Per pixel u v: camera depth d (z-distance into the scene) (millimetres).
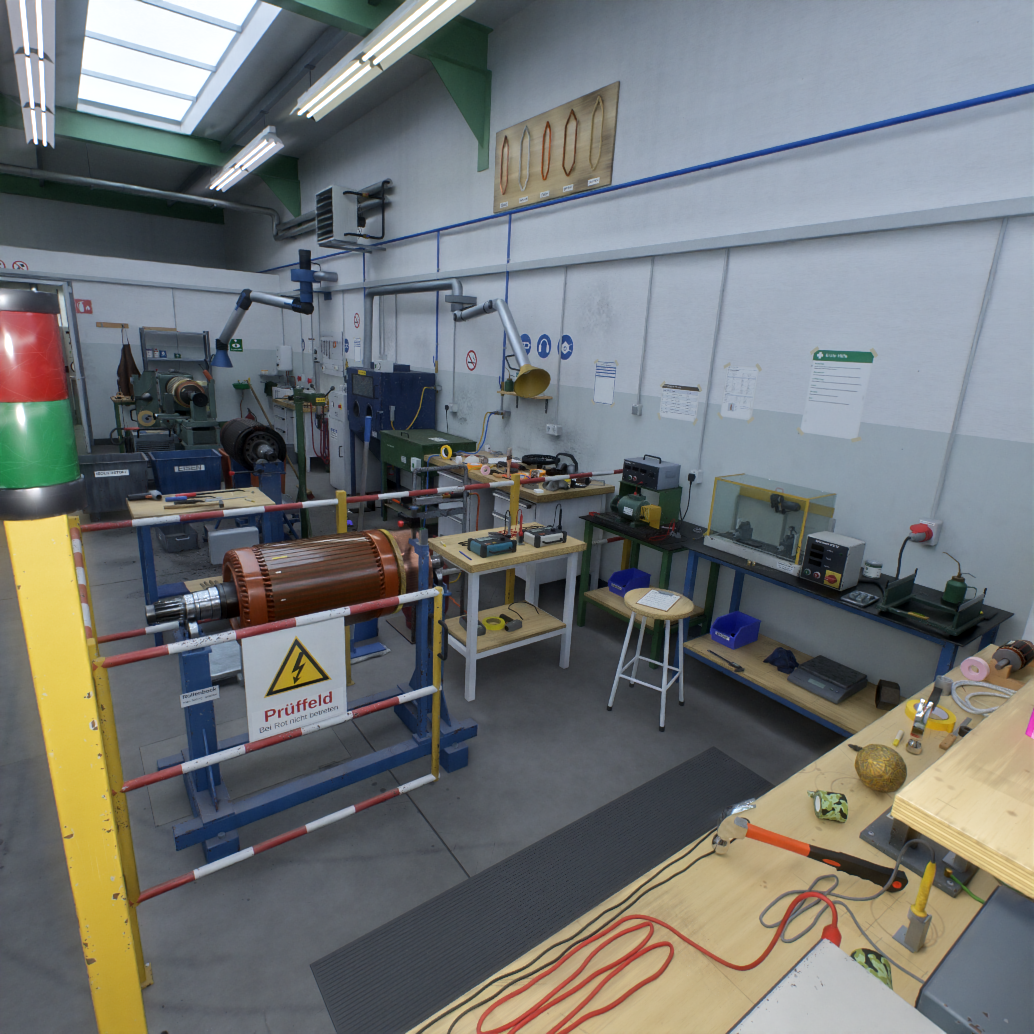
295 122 7262
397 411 6081
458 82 4891
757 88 3191
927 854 1179
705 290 3589
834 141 2918
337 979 1740
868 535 3009
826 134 2888
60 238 11336
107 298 8860
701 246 3507
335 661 1796
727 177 3389
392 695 2865
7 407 450
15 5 4070
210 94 6818
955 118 2529
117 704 2953
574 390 4613
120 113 7904
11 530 480
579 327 4487
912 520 2842
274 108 6846
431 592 1926
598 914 1033
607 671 3498
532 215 4762
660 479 3692
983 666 1849
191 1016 1630
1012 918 875
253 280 9914
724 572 3719
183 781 2474
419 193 6118
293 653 1711
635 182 3831
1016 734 612
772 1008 683
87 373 8941
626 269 4058
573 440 4691
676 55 3557
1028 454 2468
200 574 4573
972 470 2628
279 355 9972
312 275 8093
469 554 3034
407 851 2193
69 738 541
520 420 5209
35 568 496
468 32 4840
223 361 8820
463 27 4808
